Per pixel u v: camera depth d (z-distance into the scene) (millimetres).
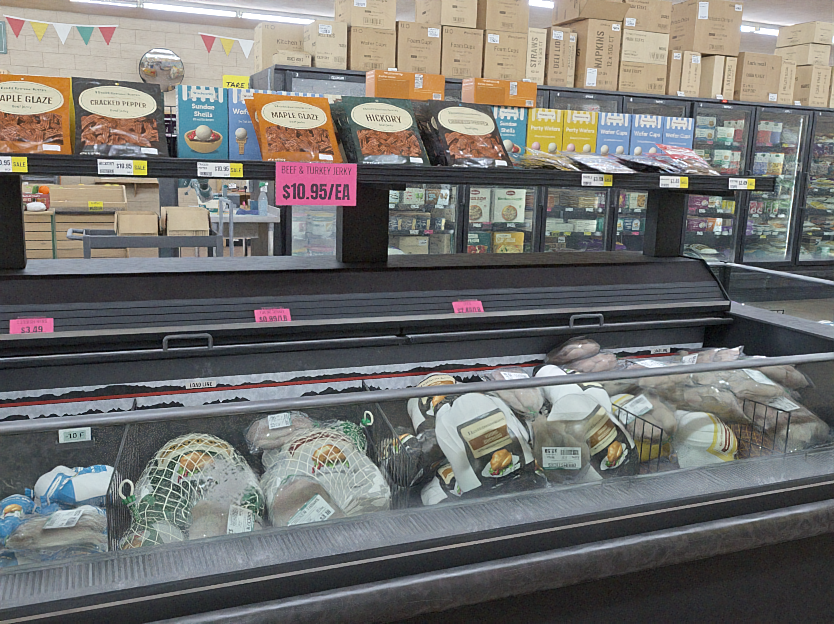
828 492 1953
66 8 10543
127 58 11204
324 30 6038
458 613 1592
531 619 1672
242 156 2217
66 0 9972
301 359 2225
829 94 8175
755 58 7639
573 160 2387
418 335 2252
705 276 2718
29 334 1852
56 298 1941
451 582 1544
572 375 1792
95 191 8624
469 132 2204
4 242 2035
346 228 2378
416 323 2232
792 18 9516
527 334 2330
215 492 1447
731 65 7547
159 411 1449
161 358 1993
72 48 10919
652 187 2369
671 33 7708
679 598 1830
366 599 1477
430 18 6576
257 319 2071
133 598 1337
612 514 1712
